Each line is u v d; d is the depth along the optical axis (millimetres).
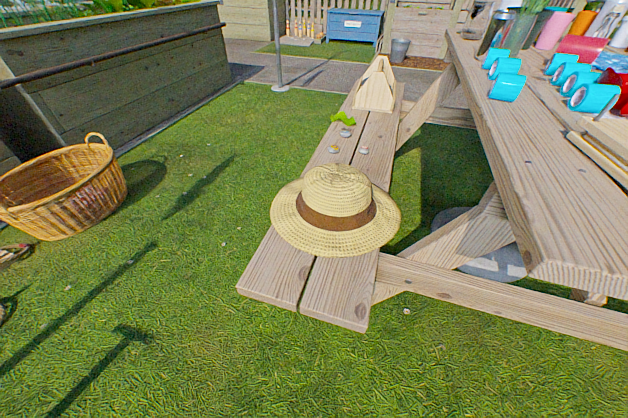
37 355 820
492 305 603
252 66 3248
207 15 2253
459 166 1657
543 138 439
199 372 794
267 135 1917
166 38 1860
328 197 587
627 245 268
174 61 2031
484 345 865
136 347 842
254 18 4135
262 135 1916
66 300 955
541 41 942
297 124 2060
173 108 2124
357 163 876
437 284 612
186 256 1109
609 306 975
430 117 1385
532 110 528
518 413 733
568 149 413
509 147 414
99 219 1237
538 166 375
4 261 1028
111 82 1615
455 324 915
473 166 1660
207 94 2476
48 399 738
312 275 554
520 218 312
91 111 1543
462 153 1773
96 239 1168
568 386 784
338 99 2456
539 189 335
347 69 3223
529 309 574
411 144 1855
